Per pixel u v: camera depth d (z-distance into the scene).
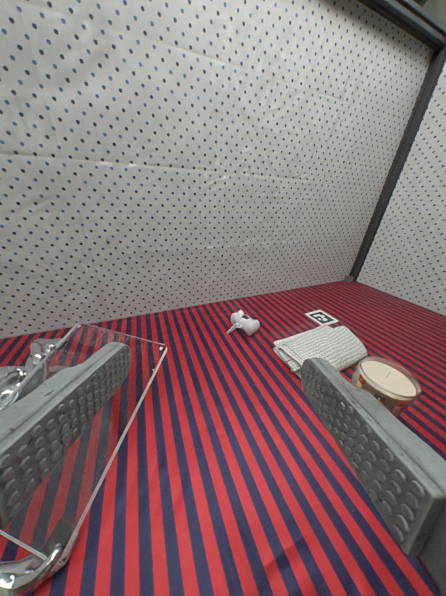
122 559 0.192
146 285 0.561
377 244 0.816
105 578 0.181
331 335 0.474
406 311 0.674
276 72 0.440
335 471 0.263
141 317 0.587
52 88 0.328
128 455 0.272
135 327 0.542
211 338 0.510
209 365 0.426
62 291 0.483
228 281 0.668
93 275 0.494
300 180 0.593
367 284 0.880
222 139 0.463
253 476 0.256
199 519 0.219
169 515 0.221
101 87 0.349
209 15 0.358
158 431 0.302
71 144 0.369
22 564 0.173
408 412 0.341
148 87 0.373
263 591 0.178
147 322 0.565
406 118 0.636
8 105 0.318
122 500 0.230
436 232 0.643
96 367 0.080
